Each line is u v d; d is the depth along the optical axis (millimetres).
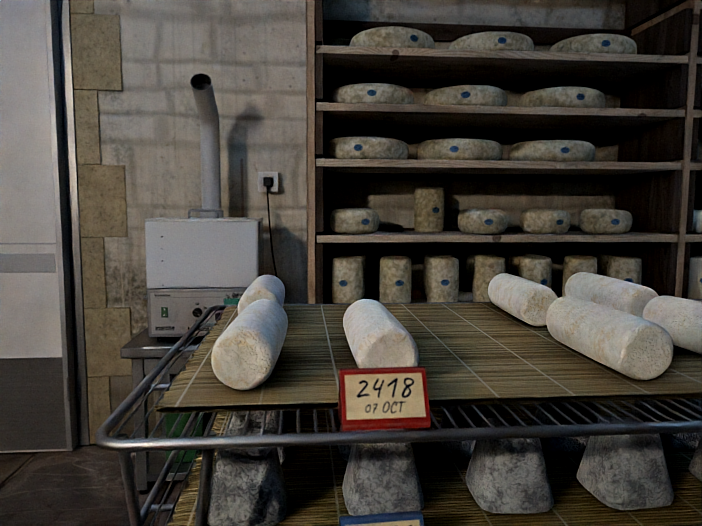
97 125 2374
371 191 2518
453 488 507
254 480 444
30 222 2311
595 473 493
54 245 2329
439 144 2163
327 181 2497
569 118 2205
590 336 505
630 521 455
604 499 476
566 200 2601
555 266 2629
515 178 2530
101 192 2403
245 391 440
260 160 2465
